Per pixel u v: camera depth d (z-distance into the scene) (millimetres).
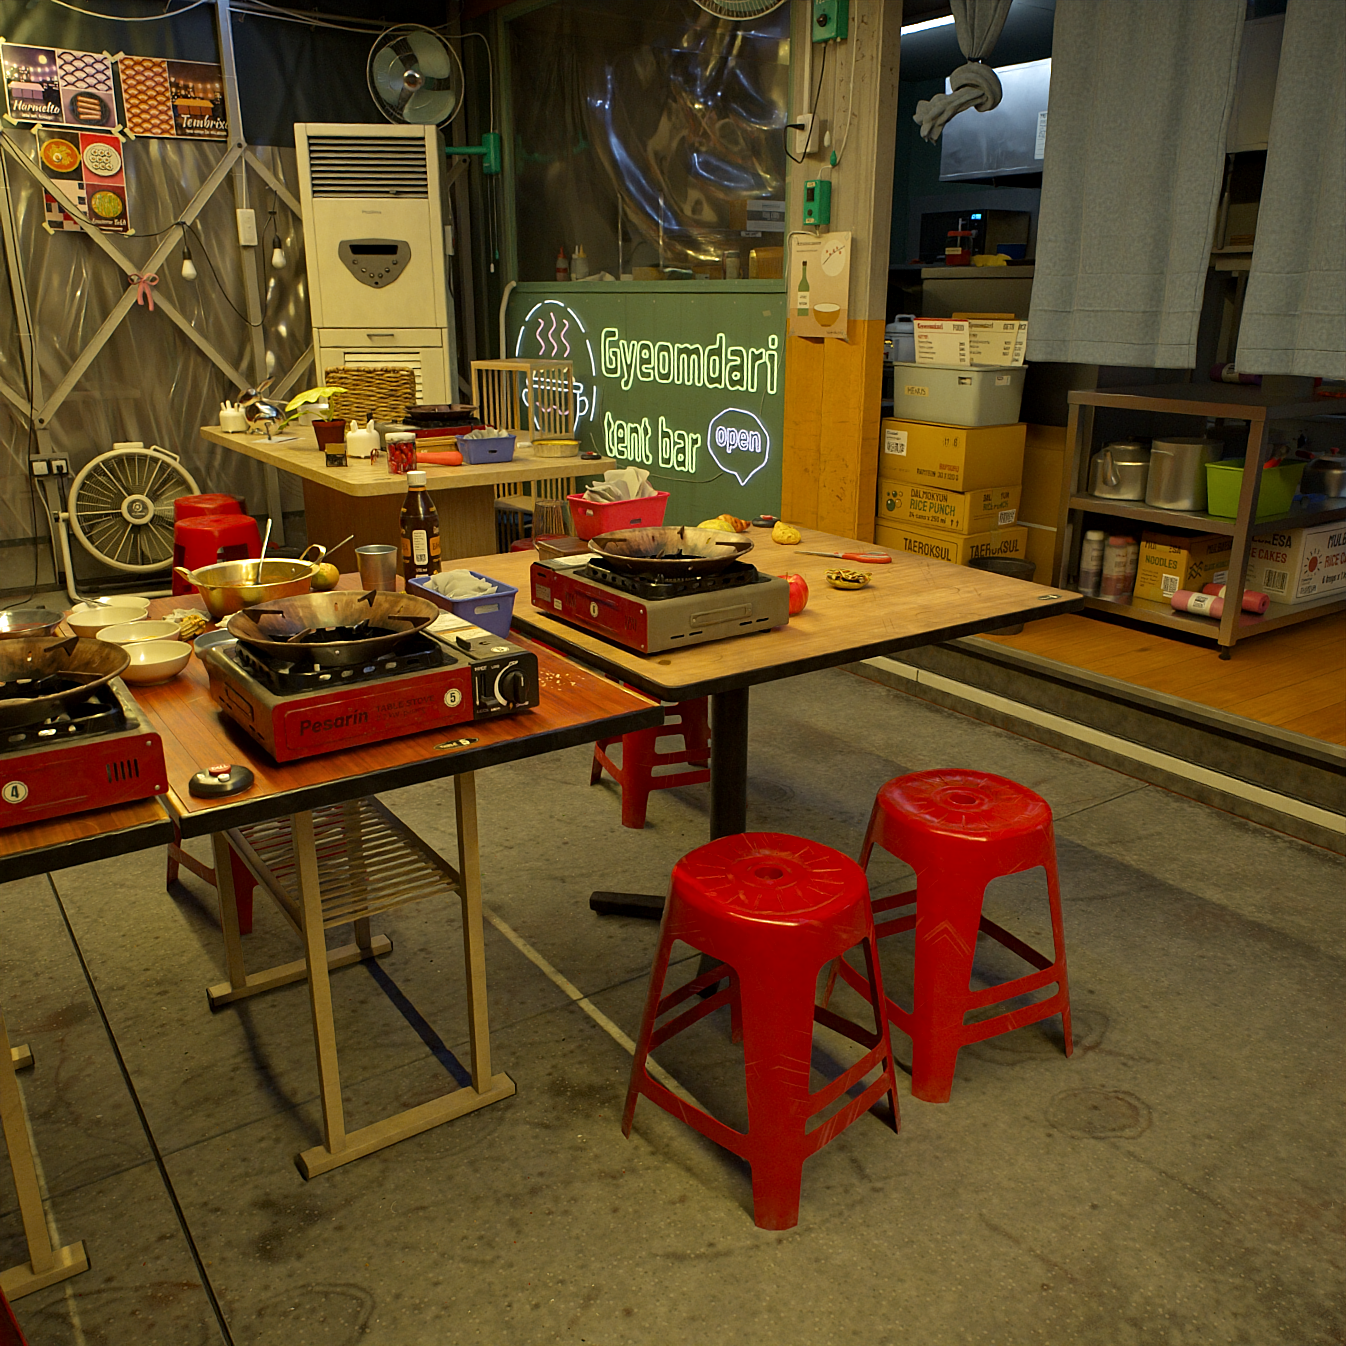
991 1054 2093
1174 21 2955
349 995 2265
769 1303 1576
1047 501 4068
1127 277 3193
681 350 4733
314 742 1434
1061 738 3477
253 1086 2005
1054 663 3449
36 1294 1588
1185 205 3022
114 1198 1757
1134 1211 1736
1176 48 2972
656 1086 1805
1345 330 2772
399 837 2055
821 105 3875
